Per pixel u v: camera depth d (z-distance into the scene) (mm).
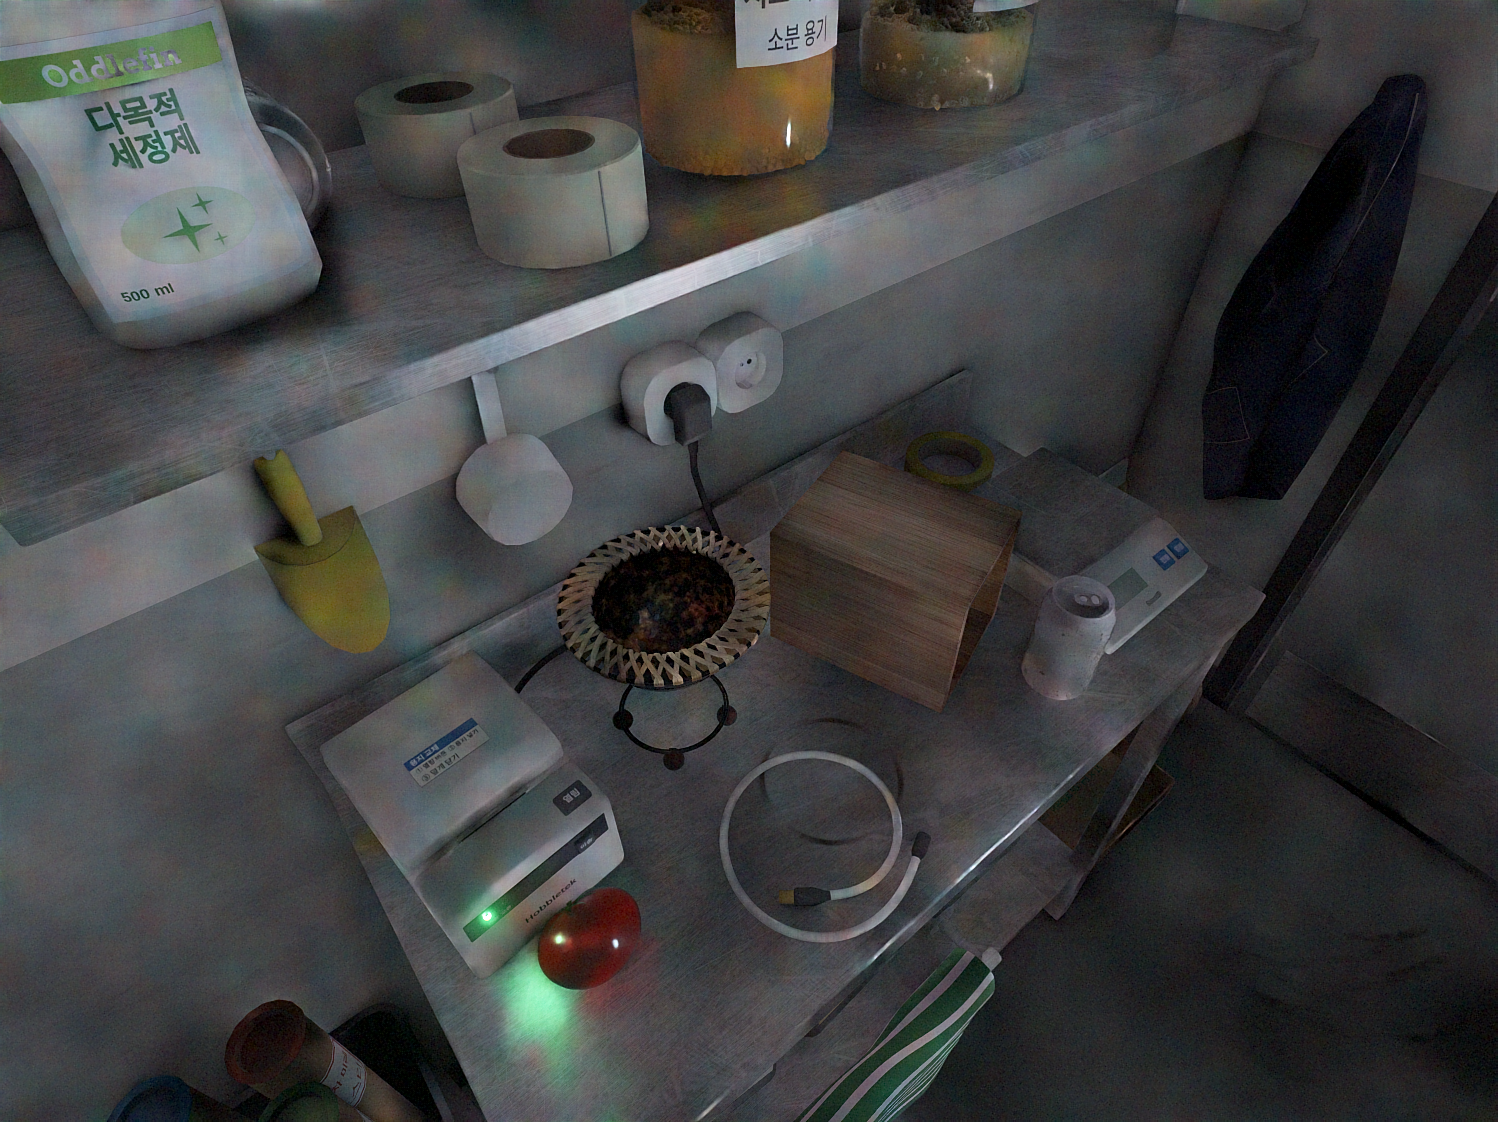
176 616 610
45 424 301
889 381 1022
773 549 795
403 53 508
